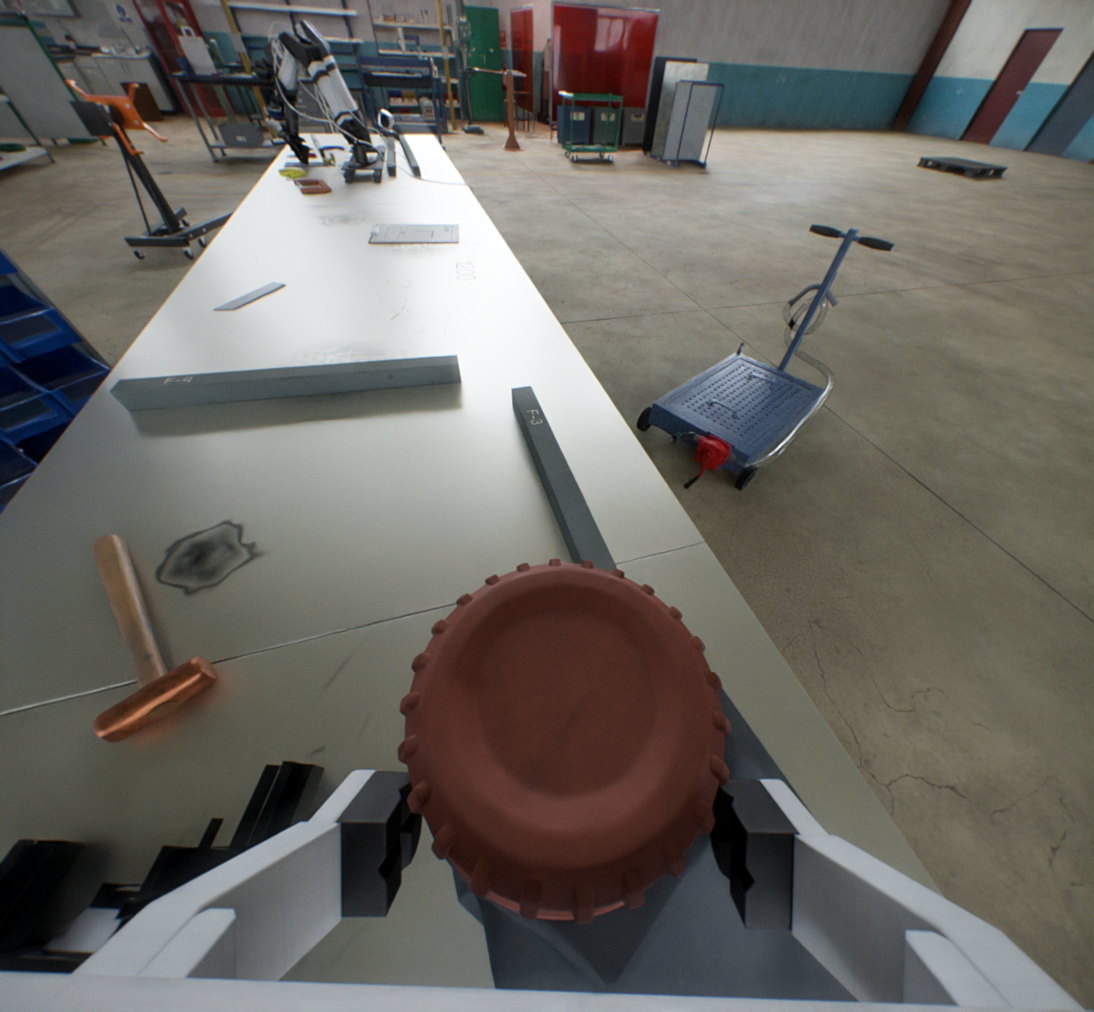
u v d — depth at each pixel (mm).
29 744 367
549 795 63
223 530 533
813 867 64
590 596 84
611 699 72
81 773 355
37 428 1095
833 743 395
